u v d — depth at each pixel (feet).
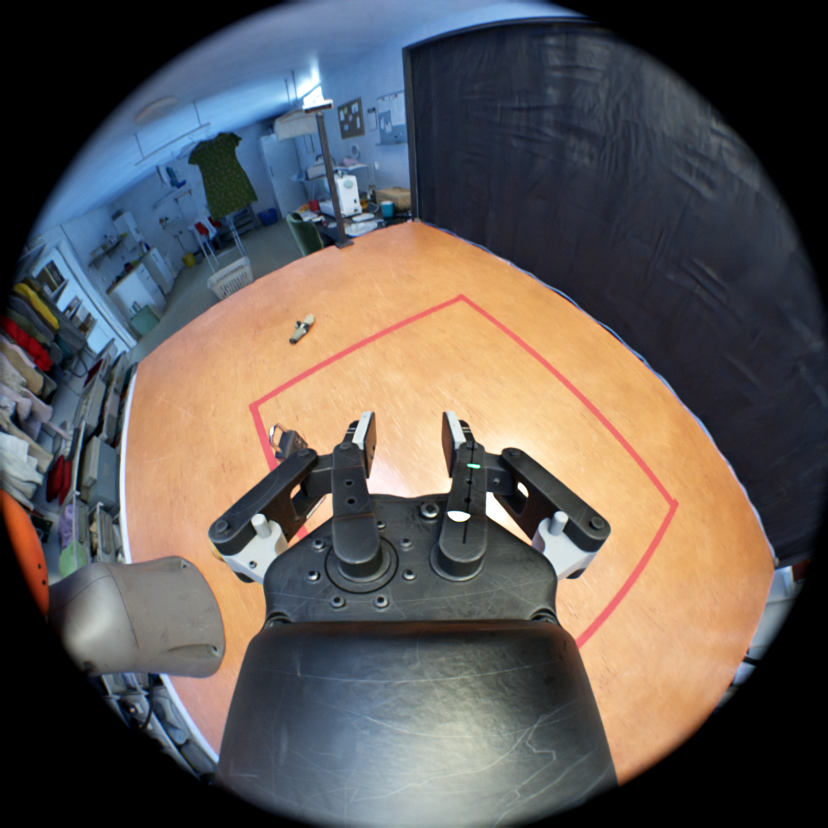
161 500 1.171
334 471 0.288
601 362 1.623
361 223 4.275
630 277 1.386
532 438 1.346
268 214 13.192
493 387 1.532
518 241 2.091
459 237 2.699
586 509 0.240
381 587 0.177
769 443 0.656
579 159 1.076
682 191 0.634
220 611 0.863
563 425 1.376
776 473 0.587
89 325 3.361
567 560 0.208
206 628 0.714
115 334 6.143
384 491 1.237
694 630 0.555
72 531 1.564
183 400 1.611
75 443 2.368
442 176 2.253
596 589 0.889
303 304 2.098
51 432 1.954
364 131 5.257
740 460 0.949
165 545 1.015
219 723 0.428
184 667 0.490
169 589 0.685
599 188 1.141
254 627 0.845
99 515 2.402
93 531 2.125
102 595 0.319
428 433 1.392
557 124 0.973
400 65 2.564
